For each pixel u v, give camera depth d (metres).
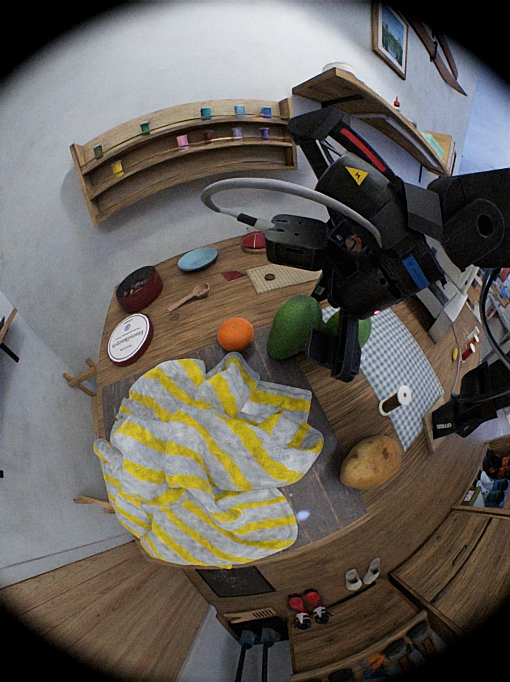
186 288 0.393
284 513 0.147
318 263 0.126
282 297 0.351
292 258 0.132
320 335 0.168
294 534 0.114
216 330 0.320
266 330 0.309
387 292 0.112
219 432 0.171
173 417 0.180
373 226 0.070
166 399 0.215
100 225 0.284
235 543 0.108
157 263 0.491
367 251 0.117
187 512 0.149
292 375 0.263
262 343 0.296
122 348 0.300
